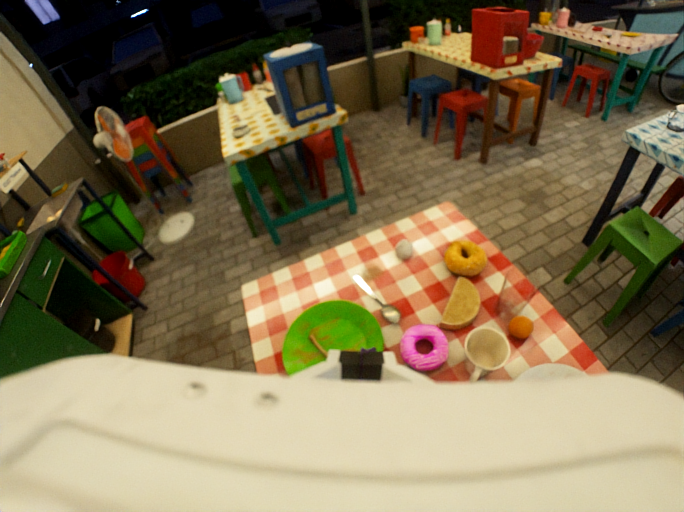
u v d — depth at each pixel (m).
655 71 2.109
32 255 1.054
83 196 1.701
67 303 1.478
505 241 1.661
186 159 2.851
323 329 0.685
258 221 2.217
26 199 1.525
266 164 1.864
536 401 0.068
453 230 0.816
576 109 2.578
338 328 0.679
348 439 0.057
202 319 1.702
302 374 0.103
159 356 1.578
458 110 2.018
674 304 1.153
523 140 2.321
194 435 0.055
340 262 0.816
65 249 1.792
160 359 1.563
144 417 0.059
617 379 0.073
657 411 0.054
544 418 0.060
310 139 1.982
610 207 1.278
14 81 1.614
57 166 1.922
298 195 2.341
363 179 2.322
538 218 1.728
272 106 1.772
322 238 1.964
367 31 2.510
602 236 1.107
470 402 0.070
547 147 2.204
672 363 0.992
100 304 1.583
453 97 2.071
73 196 1.432
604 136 2.199
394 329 0.656
